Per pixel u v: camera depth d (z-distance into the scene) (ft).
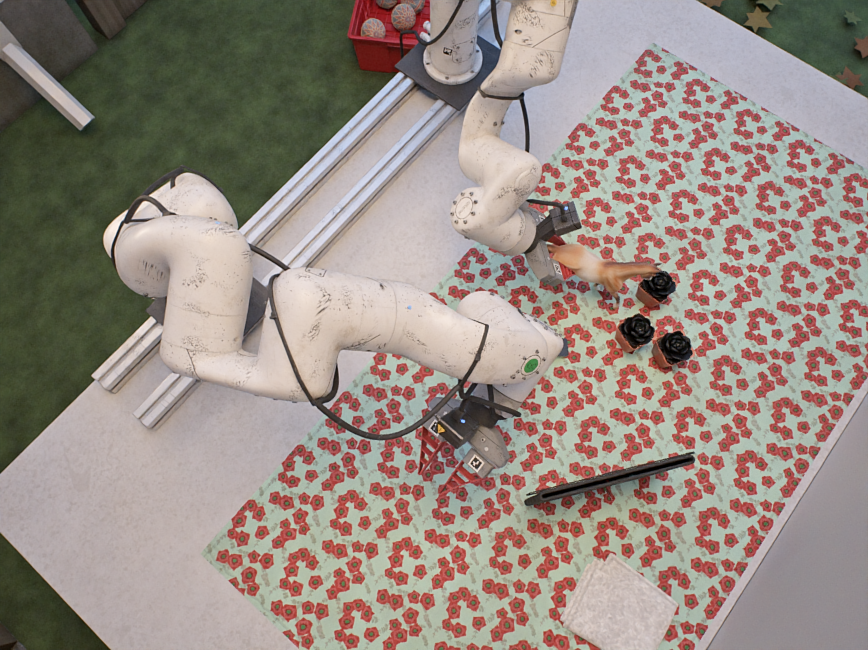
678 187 4.171
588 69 4.480
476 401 2.581
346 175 4.234
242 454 3.660
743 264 3.992
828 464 3.540
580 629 3.298
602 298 3.924
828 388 3.736
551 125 4.337
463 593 3.409
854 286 3.936
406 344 2.271
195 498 3.586
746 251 4.020
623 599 3.337
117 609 3.408
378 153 4.284
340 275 2.148
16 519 3.562
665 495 3.556
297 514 3.549
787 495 3.548
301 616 3.383
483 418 2.794
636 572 3.423
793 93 4.394
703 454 3.625
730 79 4.438
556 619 3.363
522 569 3.443
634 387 3.752
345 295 2.092
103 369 3.693
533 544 3.483
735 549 3.462
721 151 4.253
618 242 4.051
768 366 3.782
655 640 3.269
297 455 3.652
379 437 2.266
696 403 3.718
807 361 3.789
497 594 3.405
